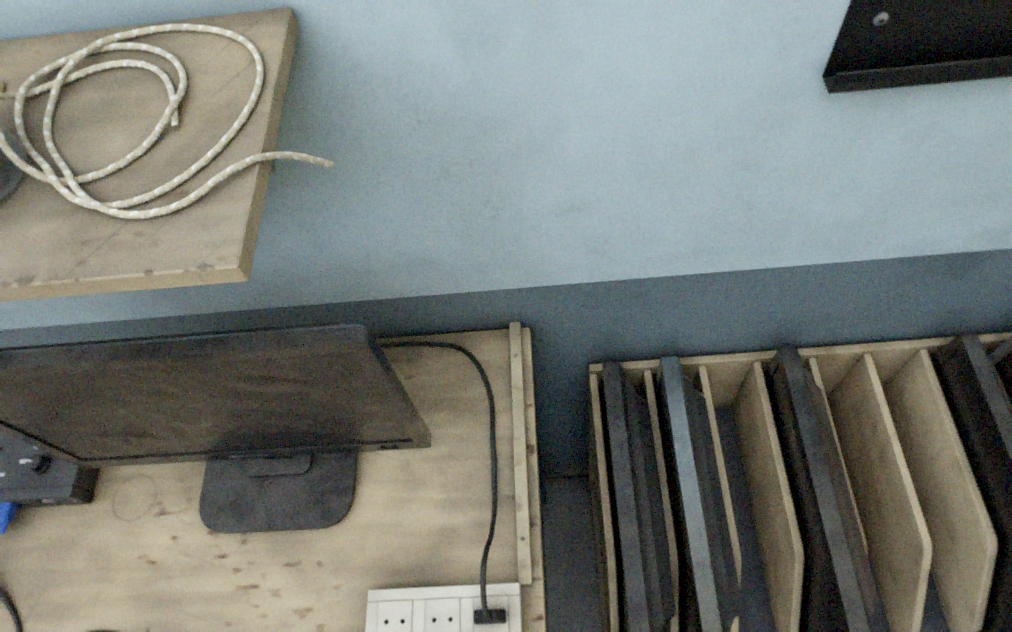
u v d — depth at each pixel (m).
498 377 0.934
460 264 0.832
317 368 0.608
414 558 0.825
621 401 0.969
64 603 0.838
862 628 0.797
